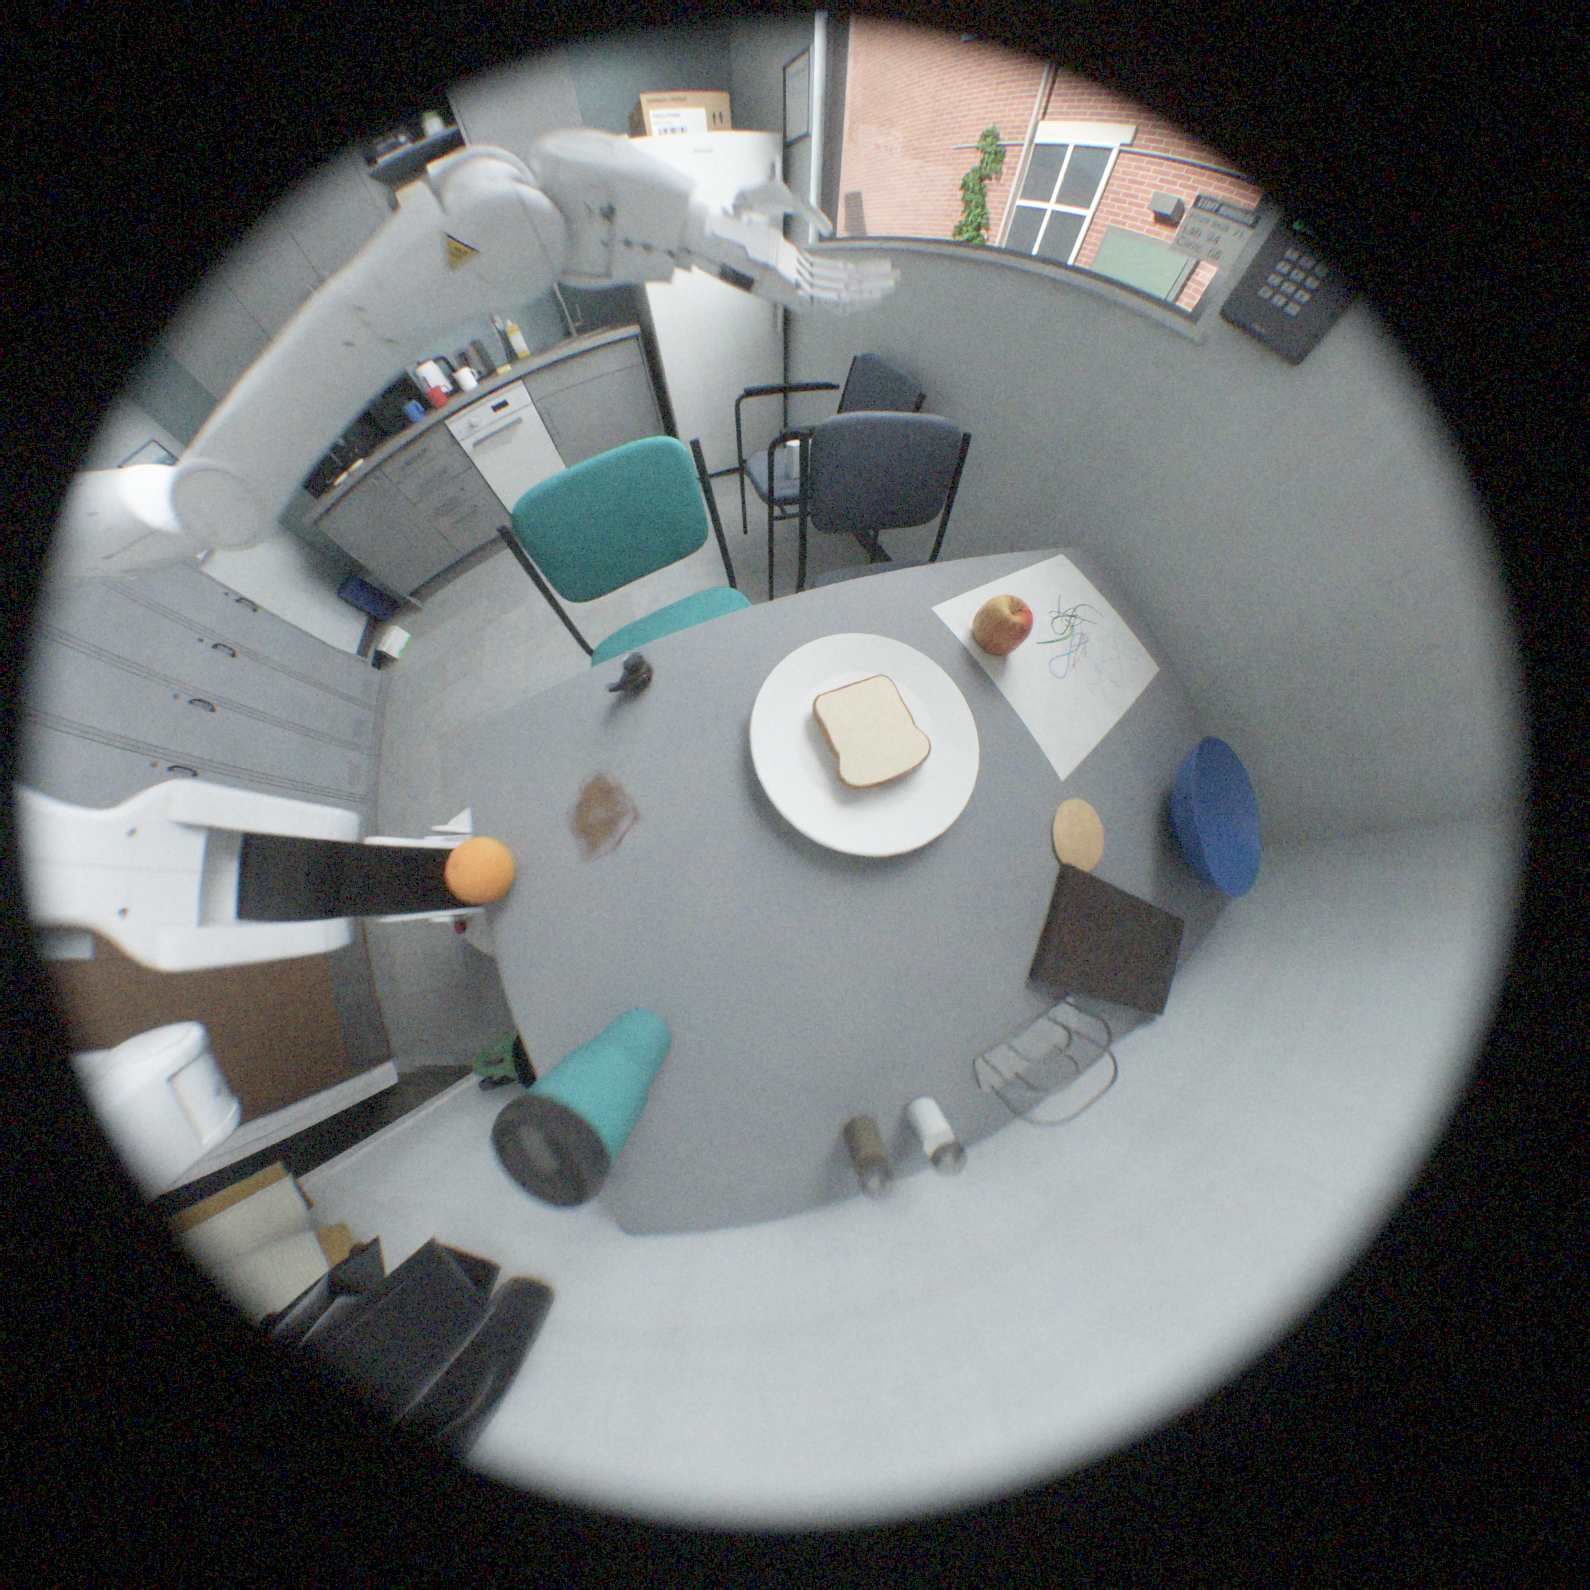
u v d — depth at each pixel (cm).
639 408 109.8
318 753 80.1
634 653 32.0
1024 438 47.2
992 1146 20.9
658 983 27.9
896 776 30.1
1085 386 28.3
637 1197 20.2
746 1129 23.4
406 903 30.9
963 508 76.5
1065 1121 14.9
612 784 33.2
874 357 60.5
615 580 62.9
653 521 55.2
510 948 28.5
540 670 124.2
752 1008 27.2
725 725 34.7
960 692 32.8
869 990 27.3
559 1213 21.2
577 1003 27.1
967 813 31.5
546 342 79.6
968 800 31.9
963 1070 24.3
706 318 73.9
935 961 27.8
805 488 55.9
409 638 138.0
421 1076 75.0
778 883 30.3
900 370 56.0
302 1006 48.2
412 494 88.0
